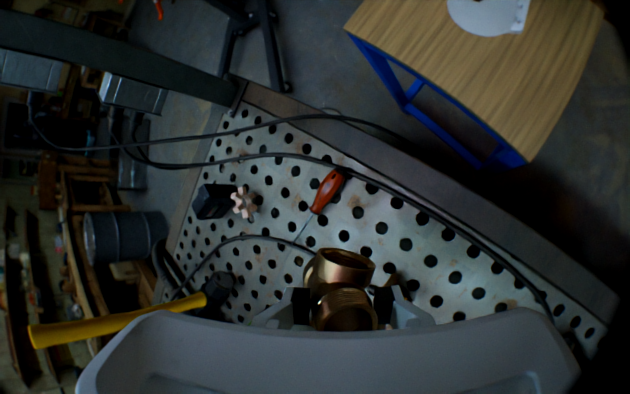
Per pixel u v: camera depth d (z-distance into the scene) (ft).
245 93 1.601
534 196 2.405
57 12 9.723
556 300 0.552
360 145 1.140
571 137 2.060
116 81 1.021
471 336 0.236
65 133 17.429
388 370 0.223
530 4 0.895
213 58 6.543
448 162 3.200
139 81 1.116
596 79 1.700
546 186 2.299
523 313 0.233
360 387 0.207
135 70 1.075
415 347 0.248
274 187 1.411
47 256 6.794
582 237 1.845
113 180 7.687
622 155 1.444
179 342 0.286
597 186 1.751
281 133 1.409
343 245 1.152
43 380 3.129
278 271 1.354
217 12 6.753
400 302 0.382
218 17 6.679
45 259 6.620
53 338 0.667
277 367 0.249
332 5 4.463
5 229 5.725
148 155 8.403
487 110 1.128
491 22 0.997
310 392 0.210
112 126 1.172
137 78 1.104
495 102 1.099
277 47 4.784
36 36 0.633
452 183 0.892
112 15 12.631
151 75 1.152
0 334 3.143
